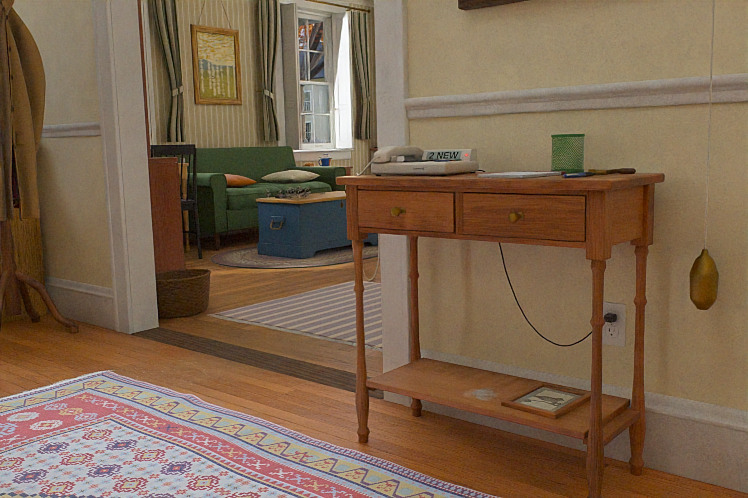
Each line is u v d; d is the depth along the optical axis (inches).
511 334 83.82
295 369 110.09
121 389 102.11
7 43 124.29
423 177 72.49
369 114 339.40
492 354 85.77
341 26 322.25
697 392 71.29
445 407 90.20
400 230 75.32
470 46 82.77
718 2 66.01
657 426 73.49
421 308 91.65
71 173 142.39
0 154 125.62
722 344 69.28
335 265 206.21
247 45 288.04
